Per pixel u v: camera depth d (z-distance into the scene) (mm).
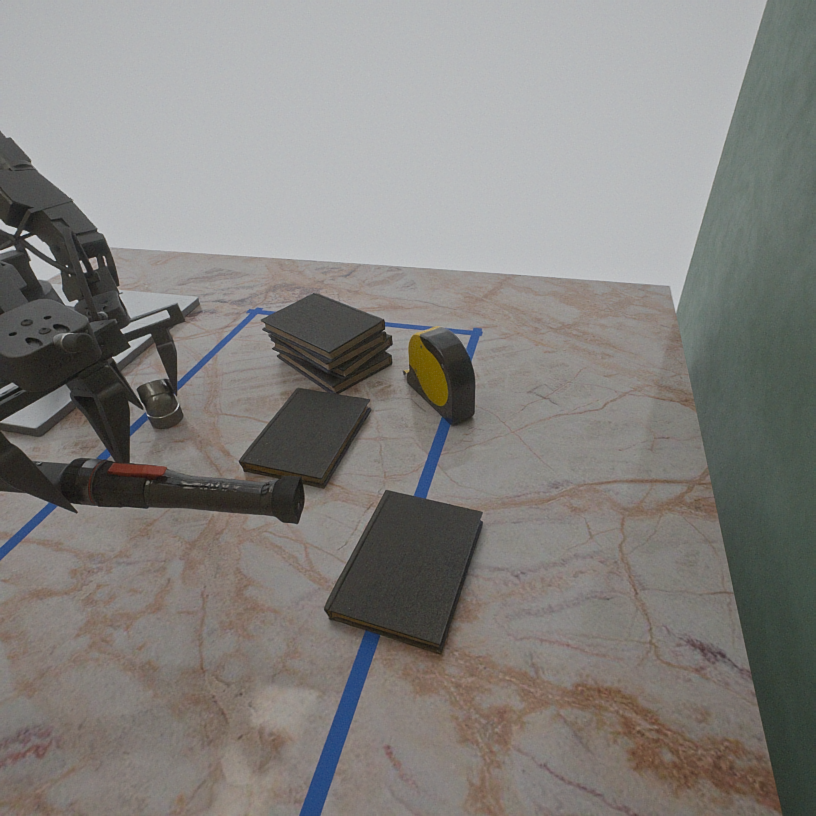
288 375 821
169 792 399
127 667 475
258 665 471
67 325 306
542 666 458
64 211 637
